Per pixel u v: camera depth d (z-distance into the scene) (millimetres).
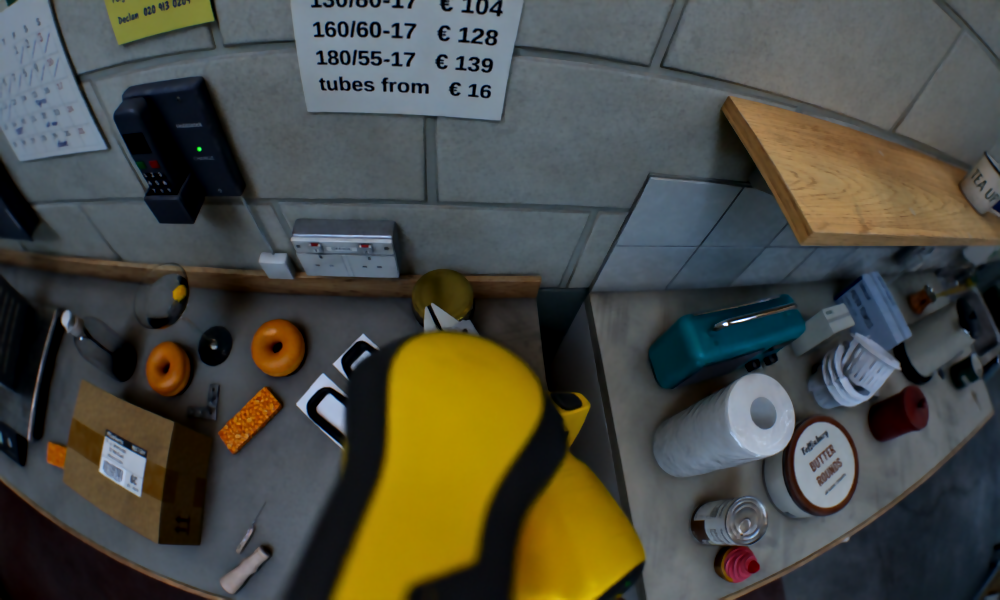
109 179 332
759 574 468
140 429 299
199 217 439
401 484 100
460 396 136
